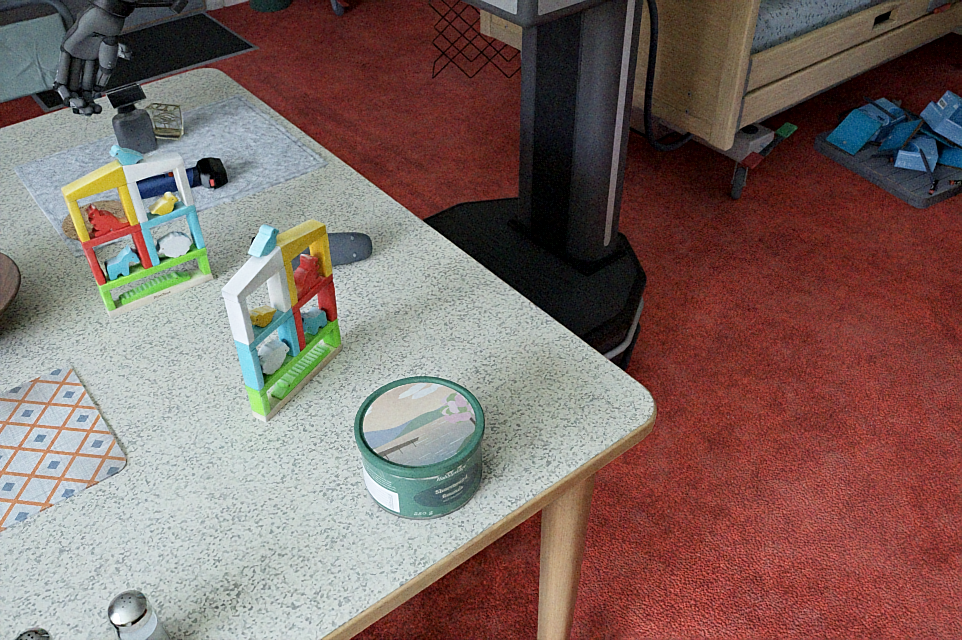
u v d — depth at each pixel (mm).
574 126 1770
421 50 3530
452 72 3364
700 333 2174
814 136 2959
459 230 2084
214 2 3892
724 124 2218
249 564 809
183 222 1252
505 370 1009
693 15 2160
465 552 829
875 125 2791
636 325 1945
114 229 1029
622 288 1907
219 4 3912
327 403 970
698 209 2609
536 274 1948
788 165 2808
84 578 796
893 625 1551
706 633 1546
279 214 1265
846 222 2553
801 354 2112
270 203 1288
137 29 3732
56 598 780
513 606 1592
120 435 934
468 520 847
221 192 1307
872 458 1856
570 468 896
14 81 1800
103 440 925
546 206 1964
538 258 1995
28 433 933
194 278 1131
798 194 2673
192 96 1569
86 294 1124
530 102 1850
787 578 1631
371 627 1560
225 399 976
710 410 1970
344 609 772
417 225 1241
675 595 1606
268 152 1399
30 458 905
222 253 1192
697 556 1671
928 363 2083
